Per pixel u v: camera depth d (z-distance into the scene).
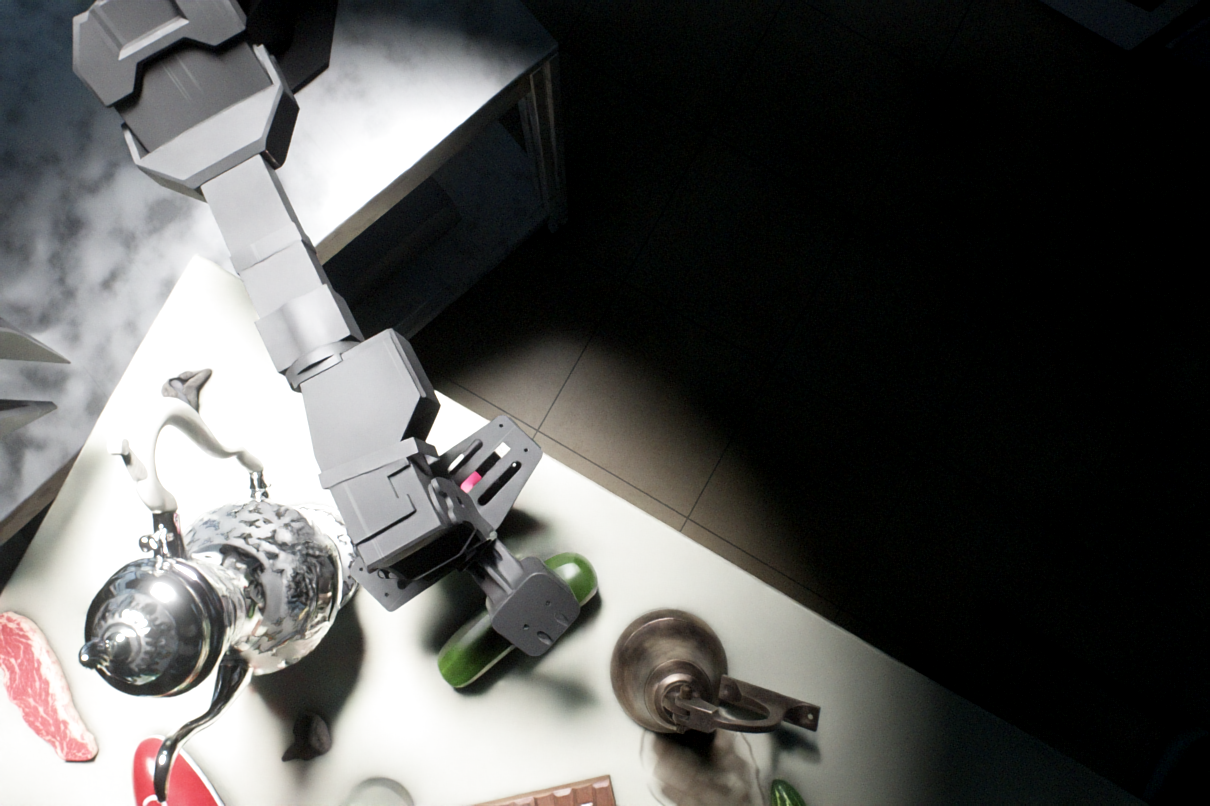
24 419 0.497
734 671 0.620
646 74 1.414
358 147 0.755
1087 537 1.388
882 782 0.618
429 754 0.610
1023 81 1.432
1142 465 1.398
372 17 0.762
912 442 1.390
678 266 1.397
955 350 1.401
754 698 0.569
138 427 0.380
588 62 1.413
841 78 1.423
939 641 1.372
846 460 1.385
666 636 0.591
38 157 0.747
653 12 1.421
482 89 0.761
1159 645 1.381
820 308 1.399
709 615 0.622
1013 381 1.400
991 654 1.372
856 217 1.409
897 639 1.370
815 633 0.623
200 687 0.609
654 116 1.411
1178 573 1.389
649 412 1.381
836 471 1.383
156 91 0.428
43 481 0.730
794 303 1.398
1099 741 1.368
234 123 0.432
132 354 0.739
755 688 0.578
